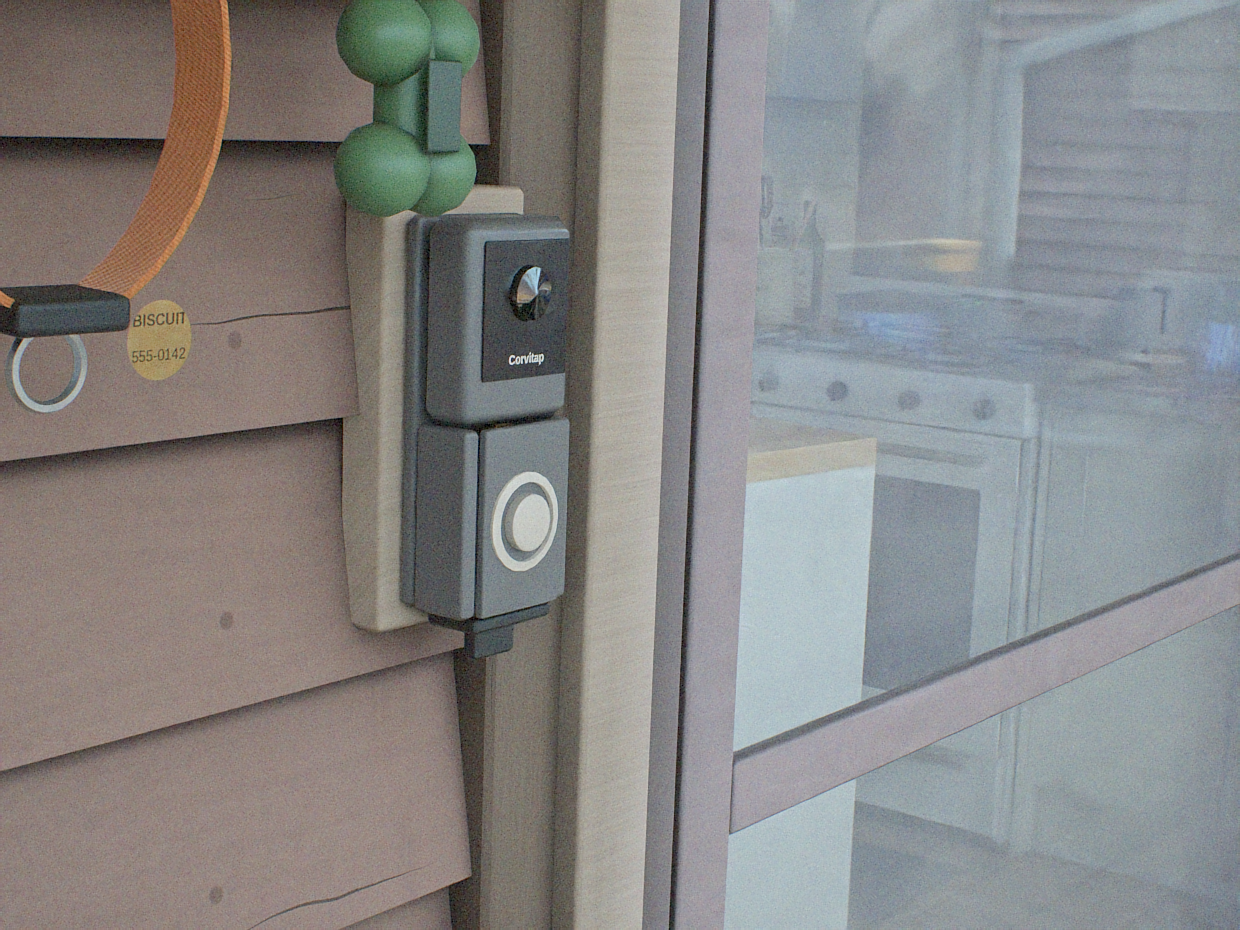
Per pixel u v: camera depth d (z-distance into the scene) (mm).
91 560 673
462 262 726
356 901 790
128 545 685
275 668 738
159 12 660
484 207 774
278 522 740
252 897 747
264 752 752
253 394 711
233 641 722
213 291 697
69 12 632
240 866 743
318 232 737
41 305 552
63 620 664
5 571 646
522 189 797
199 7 591
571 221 824
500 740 833
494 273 731
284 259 723
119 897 699
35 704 655
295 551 746
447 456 740
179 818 720
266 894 752
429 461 746
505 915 852
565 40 805
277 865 757
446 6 660
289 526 744
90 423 656
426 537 751
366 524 758
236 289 705
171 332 590
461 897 848
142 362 584
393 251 738
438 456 743
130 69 651
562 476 781
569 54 808
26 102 619
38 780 673
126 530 685
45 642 658
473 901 844
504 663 828
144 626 690
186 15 595
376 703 799
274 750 756
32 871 670
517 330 745
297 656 747
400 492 759
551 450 769
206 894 730
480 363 734
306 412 731
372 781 797
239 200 707
